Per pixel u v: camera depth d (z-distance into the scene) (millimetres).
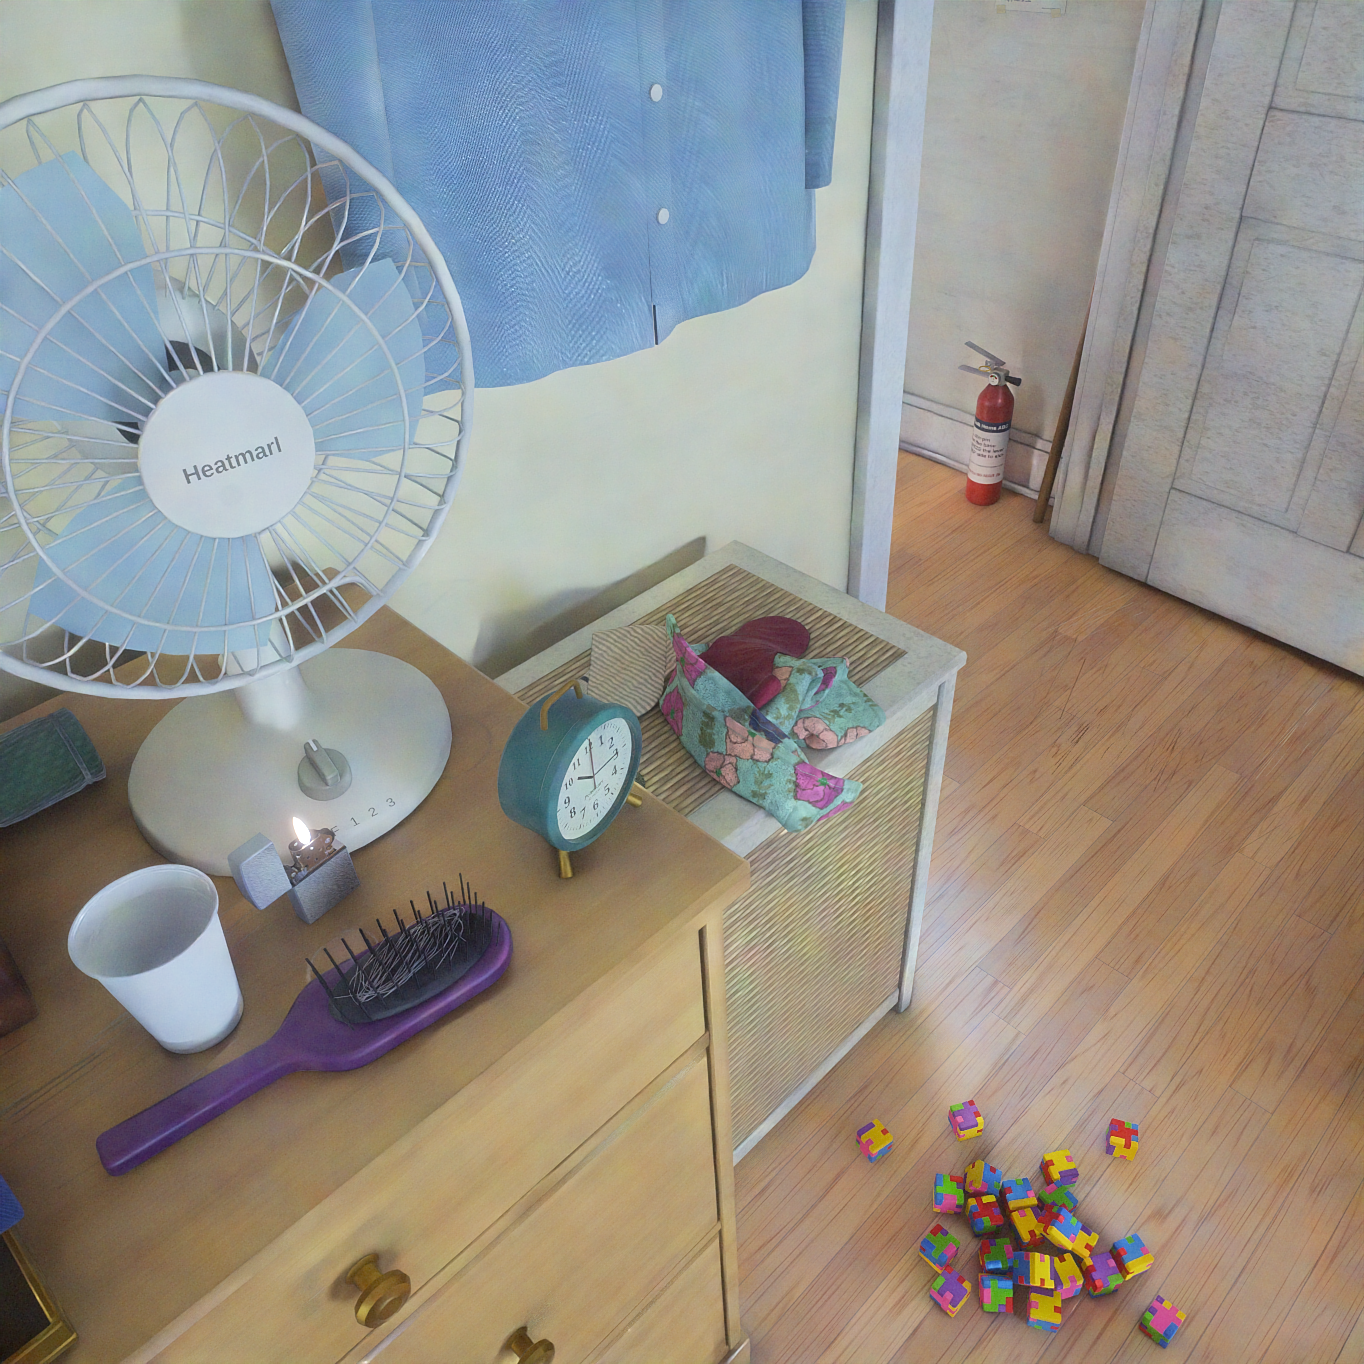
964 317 2470
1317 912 1604
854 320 1360
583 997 589
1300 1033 1454
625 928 621
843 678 1083
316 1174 517
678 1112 767
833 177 1219
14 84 663
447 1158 582
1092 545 2339
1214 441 1990
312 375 508
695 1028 727
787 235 1012
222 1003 562
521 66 745
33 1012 587
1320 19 1569
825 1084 1432
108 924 552
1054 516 2379
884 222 1278
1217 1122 1365
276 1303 531
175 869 559
